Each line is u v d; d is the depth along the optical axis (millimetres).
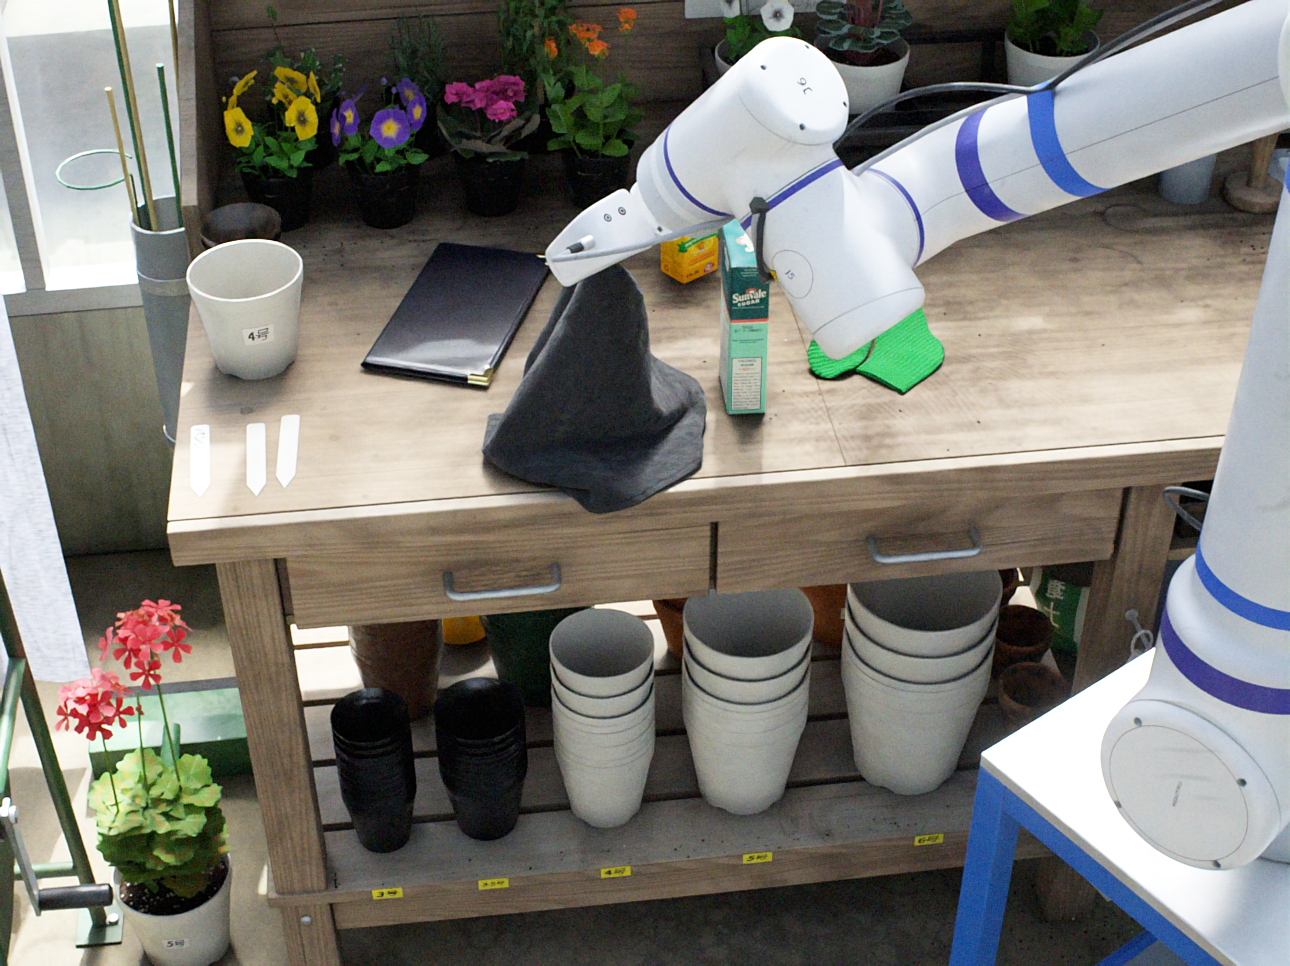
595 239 1704
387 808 2261
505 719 2314
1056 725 1854
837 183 1606
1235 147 2453
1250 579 1400
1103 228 2290
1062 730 1849
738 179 1610
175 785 2316
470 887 2299
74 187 2435
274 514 1873
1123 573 2132
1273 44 1371
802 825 2356
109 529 3052
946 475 1929
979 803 1859
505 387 2036
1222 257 2239
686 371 2058
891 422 1984
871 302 1596
